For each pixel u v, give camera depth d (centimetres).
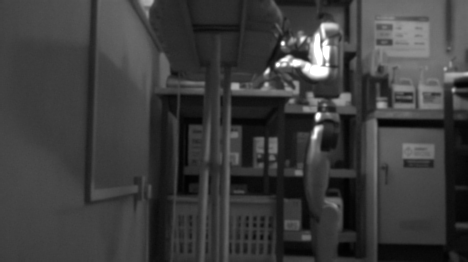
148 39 229.7
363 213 374.7
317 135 229.3
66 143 116.0
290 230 368.1
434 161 353.7
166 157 236.5
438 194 352.3
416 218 351.0
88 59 132.8
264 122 329.9
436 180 352.9
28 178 94.2
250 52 175.4
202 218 154.1
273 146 371.7
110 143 159.3
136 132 204.0
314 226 229.7
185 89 235.6
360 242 362.3
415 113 350.2
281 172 237.1
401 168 353.0
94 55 133.8
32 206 96.4
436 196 352.2
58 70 109.7
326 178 228.9
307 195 252.8
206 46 168.4
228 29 145.4
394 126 405.5
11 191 86.9
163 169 236.1
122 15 173.6
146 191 202.4
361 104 368.4
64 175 115.0
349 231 381.1
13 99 87.1
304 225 403.8
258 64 194.2
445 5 416.9
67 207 117.5
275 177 405.7
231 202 241.5
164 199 235.3
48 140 104.4
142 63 215.1
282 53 398.4
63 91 113.2
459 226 353.6
